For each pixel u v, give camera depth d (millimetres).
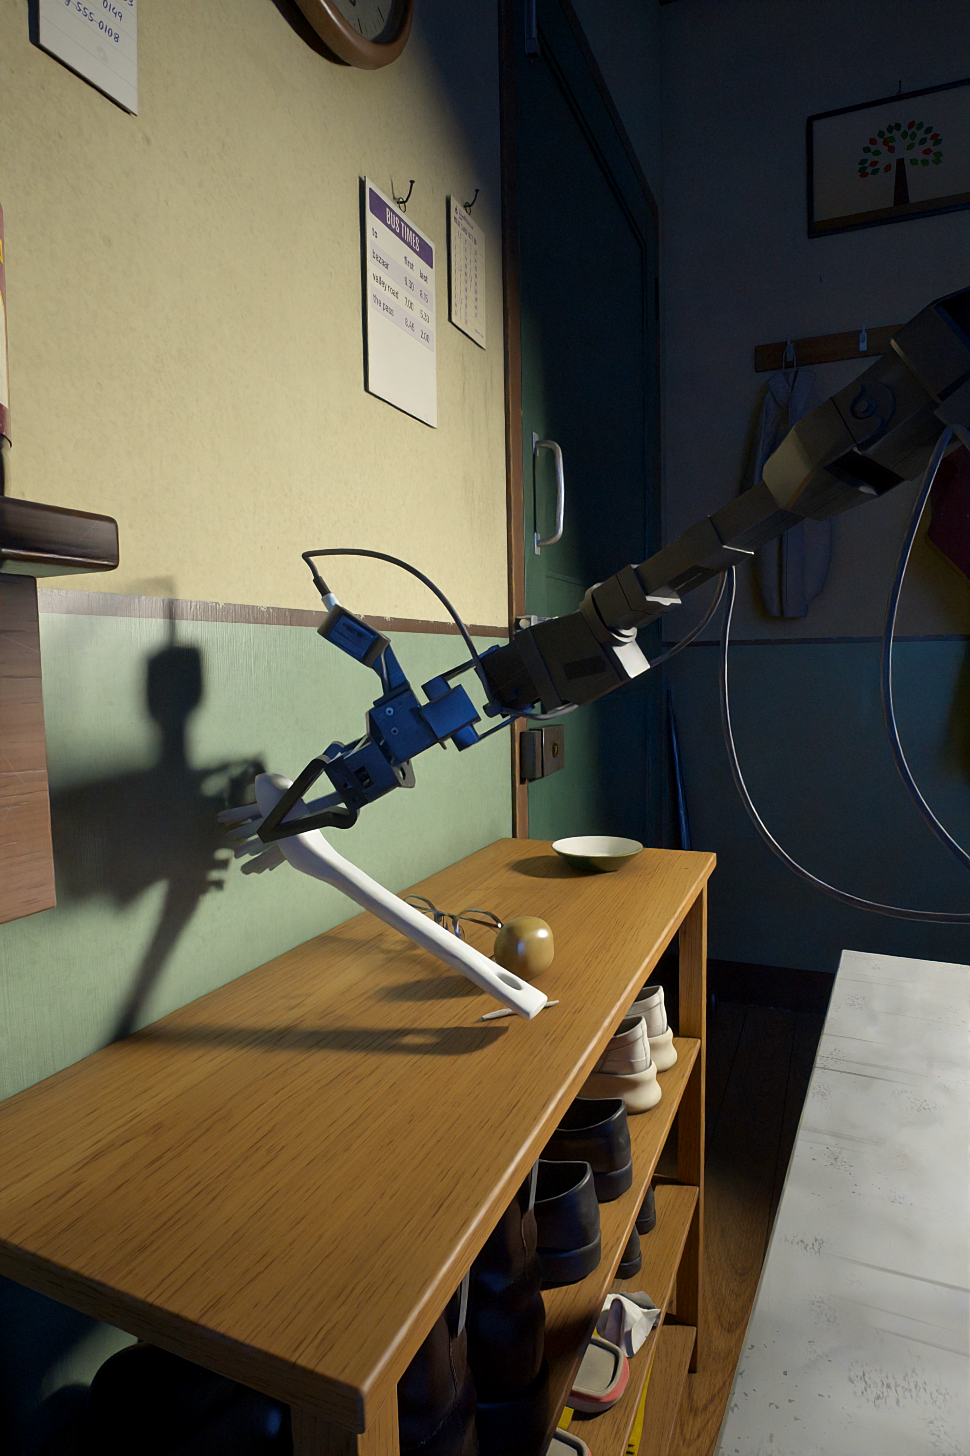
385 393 827
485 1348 468
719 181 2055
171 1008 576
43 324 474
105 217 513
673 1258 897
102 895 521
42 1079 480
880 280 1927
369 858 820
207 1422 419
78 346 497
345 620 578
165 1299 306
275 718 681
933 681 1951
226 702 626
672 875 916
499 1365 470
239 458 635
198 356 592
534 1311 480
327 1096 456
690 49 2055
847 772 2045
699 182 2074
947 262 1867
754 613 2107
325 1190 373
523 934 606
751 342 2057
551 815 1345
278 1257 329
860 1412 236
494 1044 517
